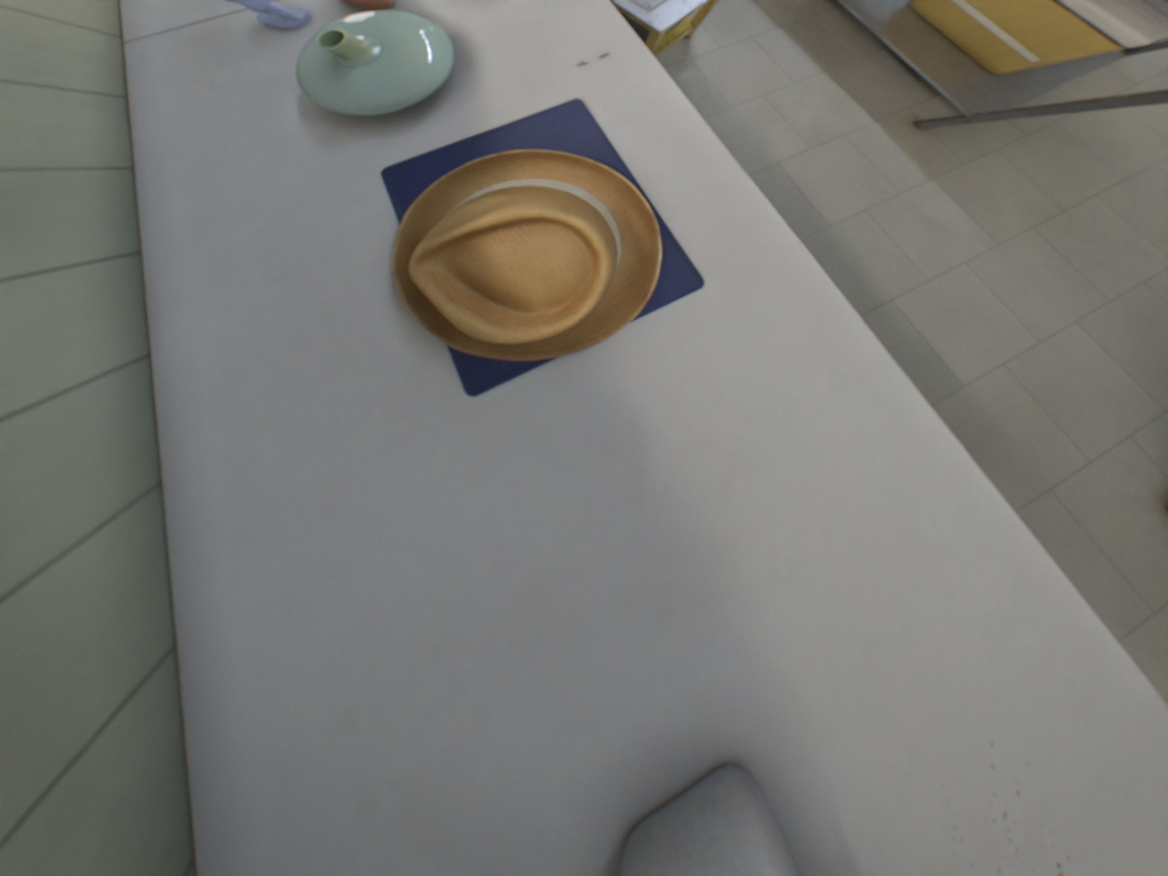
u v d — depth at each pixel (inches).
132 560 11.38
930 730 10.49
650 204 16.53
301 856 9.64
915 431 13.27
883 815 9.90
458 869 9.56
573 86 19.12
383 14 17.68
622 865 9.35
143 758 9.82
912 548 12.02
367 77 15.87
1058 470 37.44
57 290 13.12
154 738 10.11
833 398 13.67
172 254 15.75
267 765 10.24
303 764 10.25
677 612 11.44
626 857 9.37
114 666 10.18
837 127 53.04
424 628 11.30
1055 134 52.57
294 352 14.28
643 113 18.48
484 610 11.45
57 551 10.38
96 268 14.34
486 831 9.80
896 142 52.09
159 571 11.71
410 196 16.69
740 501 12.49
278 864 9.59
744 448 13.07
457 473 12.80
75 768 9.02
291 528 12.22
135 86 19.14
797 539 12.11
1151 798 10.01
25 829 8.21
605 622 11.35
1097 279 44.76
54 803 8.61
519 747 10.37
